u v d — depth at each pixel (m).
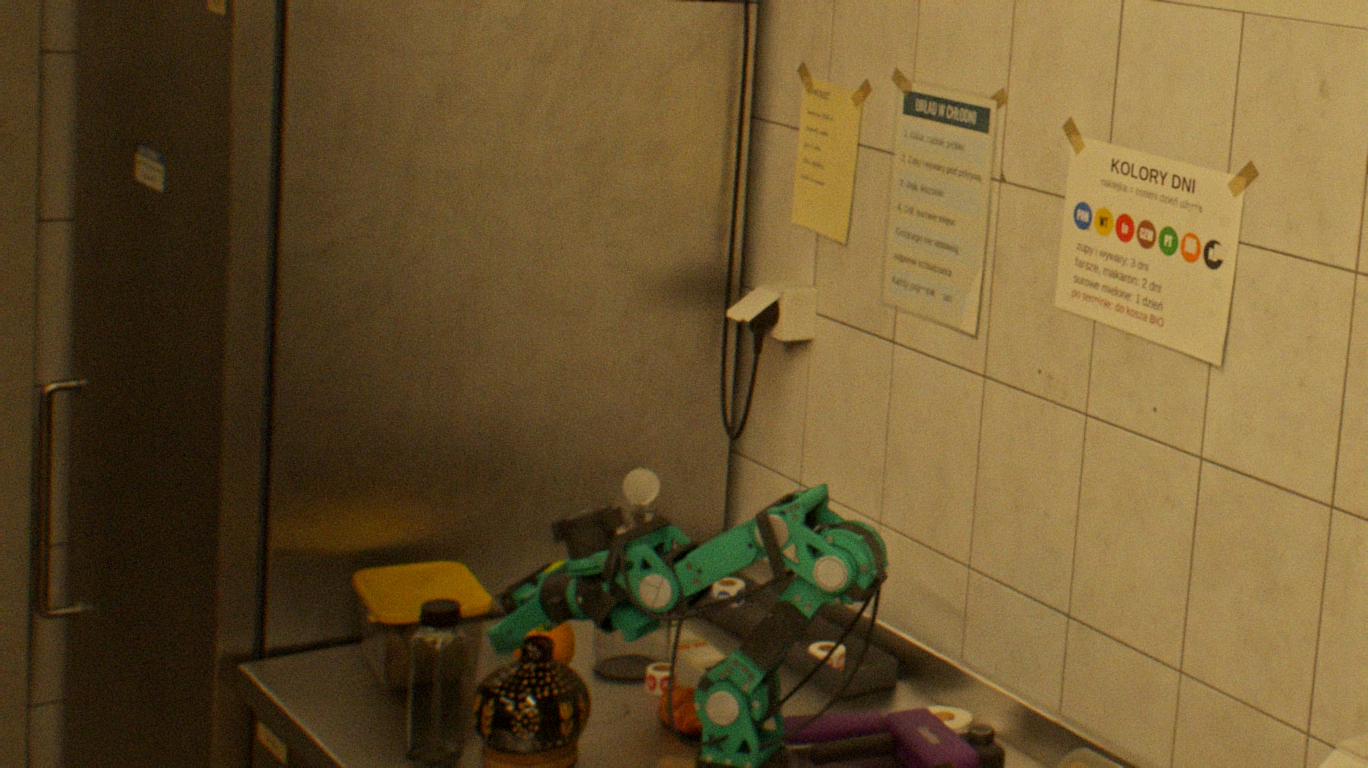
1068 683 2.412
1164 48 2.265
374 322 2.533
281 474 2.484
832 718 2.379
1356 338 2.061
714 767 2.136
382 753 2.258
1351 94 2.058
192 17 2.477
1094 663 2.376
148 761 2.673
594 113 2.692
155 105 2.593
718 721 2.126
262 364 2.450
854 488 2.741
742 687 2.121
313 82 2.436
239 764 2.507
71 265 2.983
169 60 2.547
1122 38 2.318
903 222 2.637
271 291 2.449
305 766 2.356
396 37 2.496
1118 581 2.341
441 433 2.617
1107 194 2.338
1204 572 2.234
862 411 2.723
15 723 3.019
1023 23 2.450
